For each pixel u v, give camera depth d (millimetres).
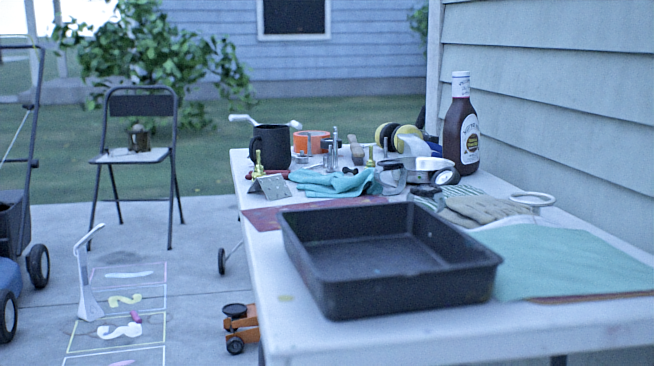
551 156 1336
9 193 3025
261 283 864
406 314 766
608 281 844
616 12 1111
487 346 733
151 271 2921
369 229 1028
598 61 1175
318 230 1007
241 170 1562
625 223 1114
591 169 1198
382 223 1032
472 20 1711
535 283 840
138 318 2398
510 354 741
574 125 1261
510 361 1583
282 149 1529
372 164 1455
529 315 760
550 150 1341
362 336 712
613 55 1133
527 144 1437
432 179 1336
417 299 759
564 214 1169
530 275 867
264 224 1118
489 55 1626
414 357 719
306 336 714
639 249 981
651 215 1051
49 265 2824
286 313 772
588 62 1205
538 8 1374
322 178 1342
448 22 1880
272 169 1533
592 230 1075
